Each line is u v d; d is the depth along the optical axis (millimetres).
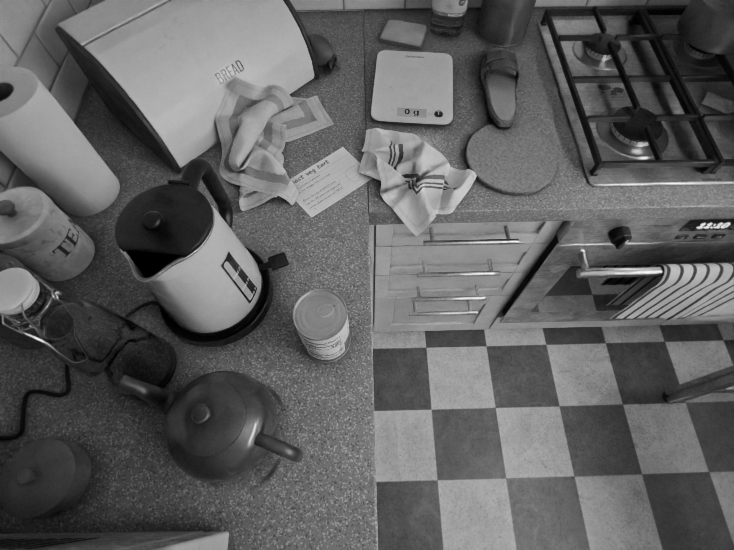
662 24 1030
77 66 911
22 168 678
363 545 556
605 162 793
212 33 789
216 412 510
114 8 774
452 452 1452
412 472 1425
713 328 1647
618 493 1393
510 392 1542
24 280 409
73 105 896
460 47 1002
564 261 1006
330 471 596
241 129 813
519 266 1077
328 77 957
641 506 1375
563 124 890
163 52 756
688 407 1514
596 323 1460
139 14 767
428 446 1461
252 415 528
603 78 897
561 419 1499
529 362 1591
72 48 751
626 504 1378
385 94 906
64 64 871
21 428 614
